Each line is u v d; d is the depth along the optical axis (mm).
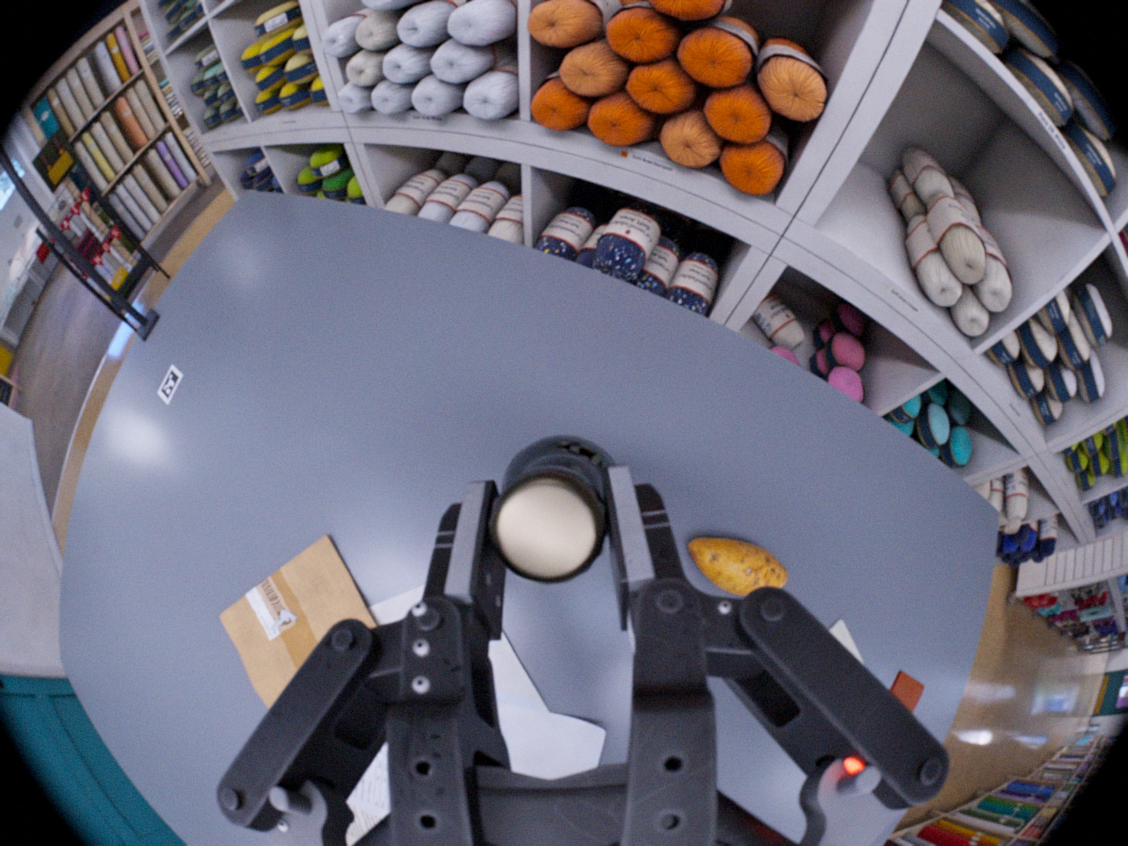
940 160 348
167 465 370
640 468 404
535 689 326
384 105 396
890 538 385
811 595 364
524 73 338
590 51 278
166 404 399
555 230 624
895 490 407
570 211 651
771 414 431
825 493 403
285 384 417
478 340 443
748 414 429
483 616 79
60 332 1348
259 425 399
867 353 677
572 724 313
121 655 252
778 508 395
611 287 476
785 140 334
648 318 463
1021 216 197
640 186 448
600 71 289
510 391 425
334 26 253
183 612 309
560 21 242
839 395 446
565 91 338
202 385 412
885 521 393
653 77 277
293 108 458
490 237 497
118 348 1286
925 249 329
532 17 242
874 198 430
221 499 365
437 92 359
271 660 303
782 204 370
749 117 273
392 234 498
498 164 718
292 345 435
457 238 496
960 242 258
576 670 337
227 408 403
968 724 791
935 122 290
